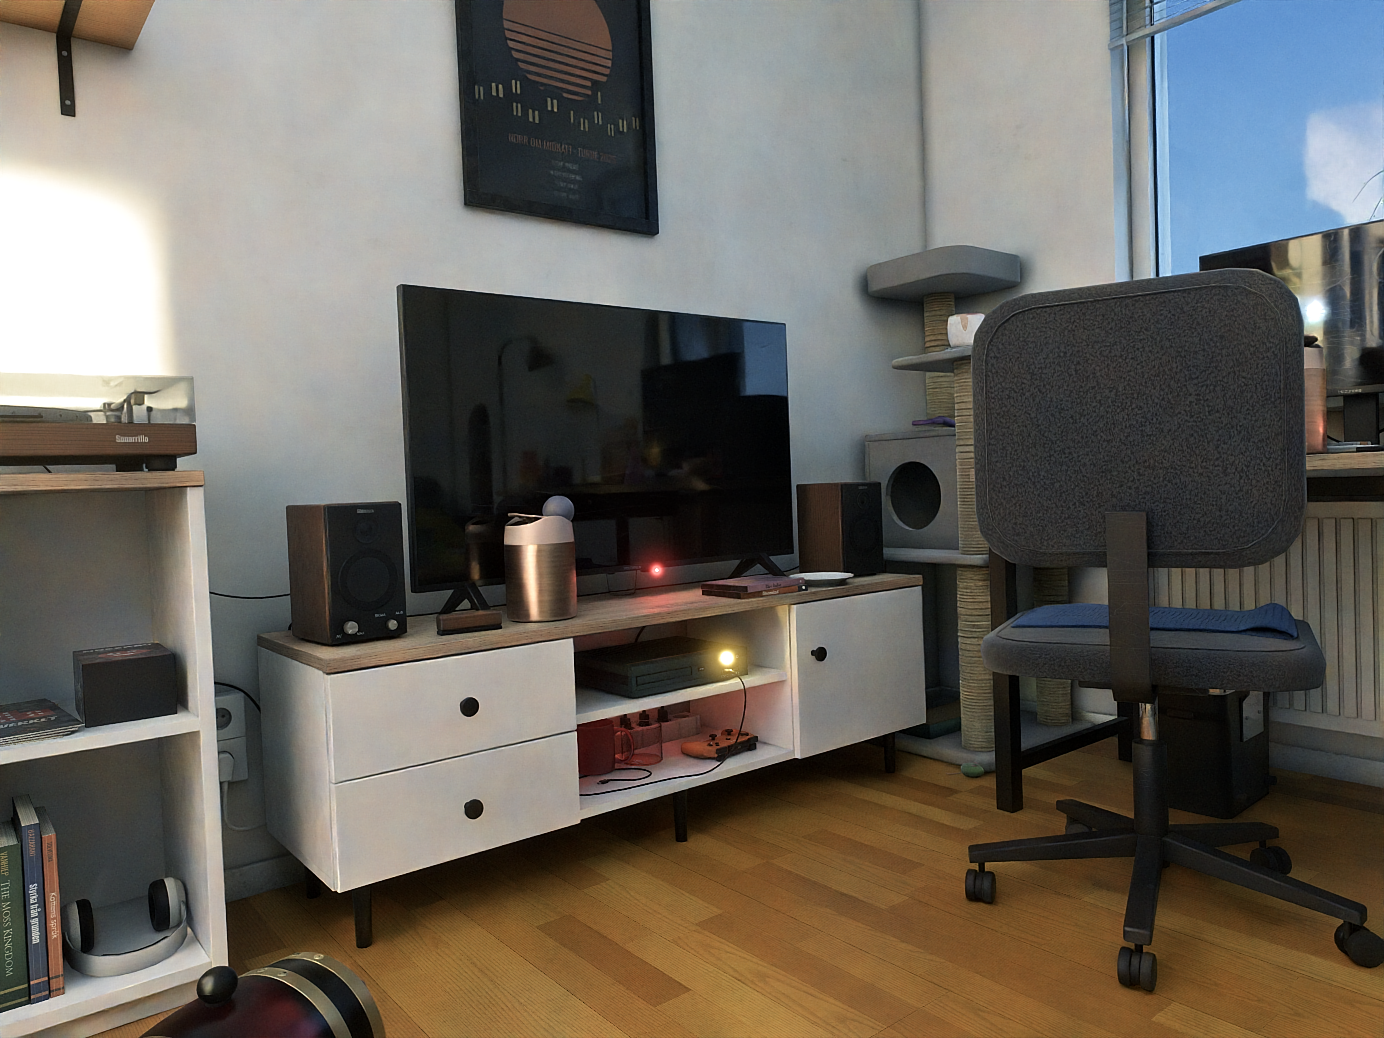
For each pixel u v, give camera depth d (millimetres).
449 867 1866
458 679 1584
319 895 1754
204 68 1733
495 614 1684
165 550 1521
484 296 1835
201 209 1730
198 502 1385
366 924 1546
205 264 1733
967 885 1619
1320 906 1400
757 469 2270
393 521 1622
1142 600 1321
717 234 2478
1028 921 1551
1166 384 1302
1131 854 1580
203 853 1407
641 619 1812
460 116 2036
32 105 1576
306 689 1535
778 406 2313
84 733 1322
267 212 1799
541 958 1489
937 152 2957
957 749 2408
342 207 1885
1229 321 1266
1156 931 1503
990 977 1383
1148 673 1326
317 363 1855
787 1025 1281
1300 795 2090
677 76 2398
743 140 2534
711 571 2465
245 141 1775
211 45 1741
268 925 1644
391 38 1946
